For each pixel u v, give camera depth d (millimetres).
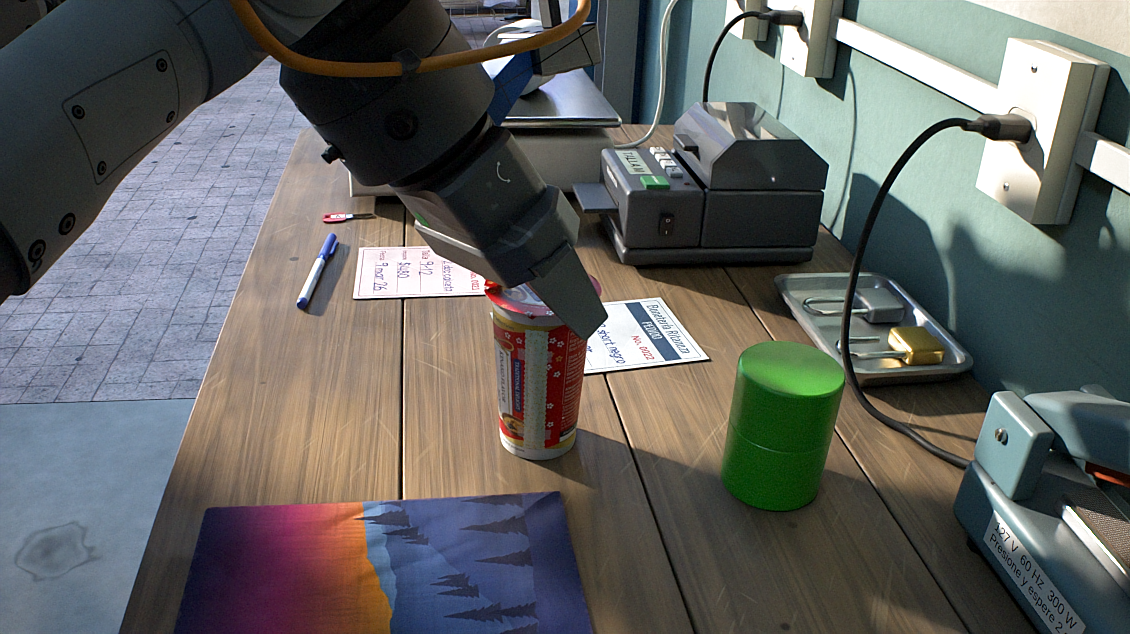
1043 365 594
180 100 317
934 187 728
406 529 495
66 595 1531
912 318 731
